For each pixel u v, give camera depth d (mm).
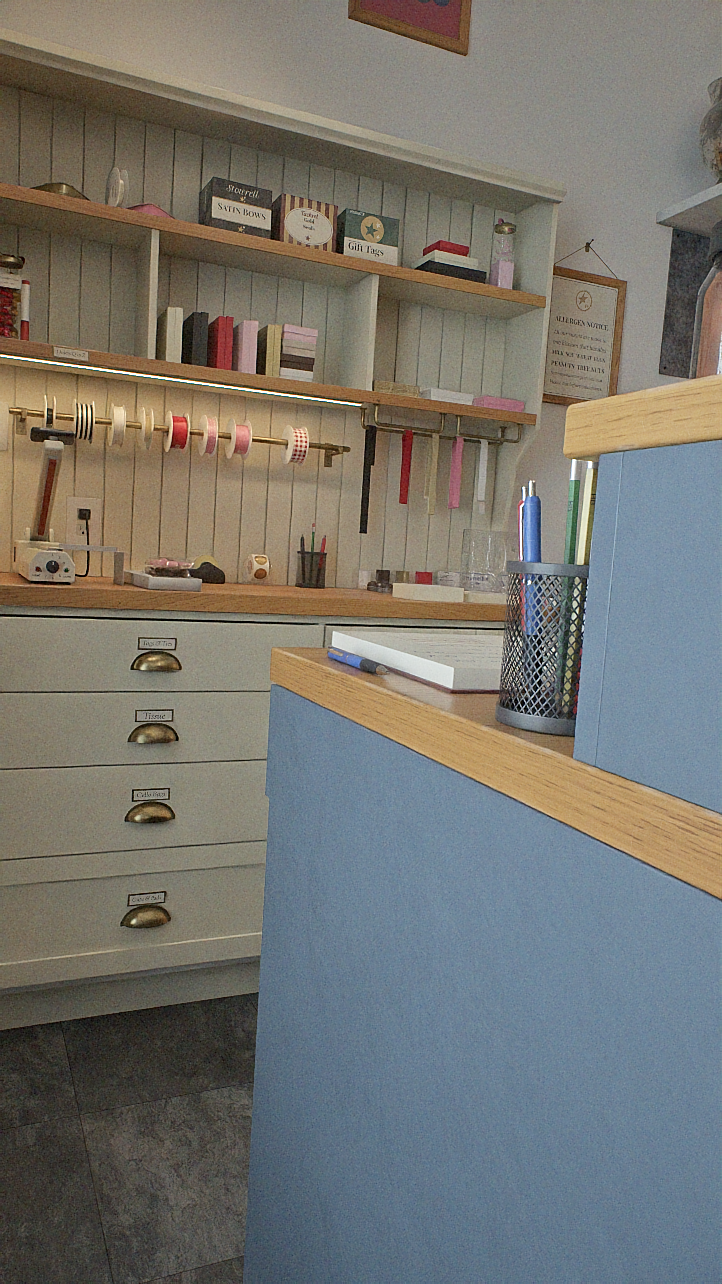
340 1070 725
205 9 2279
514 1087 502
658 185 2879
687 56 2866
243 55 2328
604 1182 432
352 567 2595
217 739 1915
